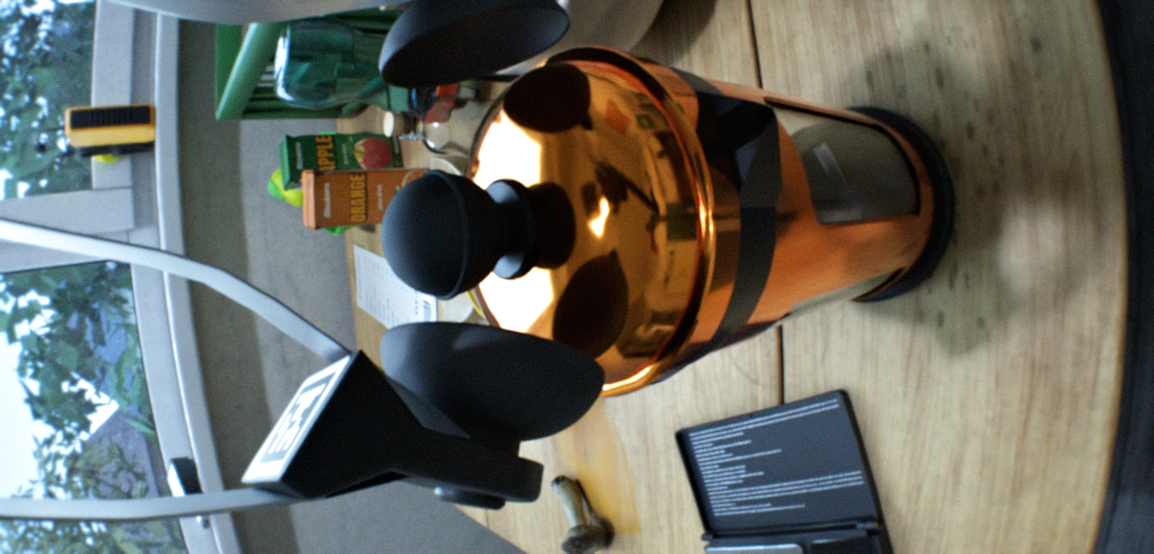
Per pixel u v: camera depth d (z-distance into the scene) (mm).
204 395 628
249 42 394
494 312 132
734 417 289
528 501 92
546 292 114
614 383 125
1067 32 152
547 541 451
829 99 236
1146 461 565
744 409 291
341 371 71
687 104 105
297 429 68
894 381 226
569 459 413
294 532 725
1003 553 185
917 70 202
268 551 699
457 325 86
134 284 737
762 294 123
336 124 774
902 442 224
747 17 262
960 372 202
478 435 92
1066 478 166
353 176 461
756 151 103
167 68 593
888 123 204
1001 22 171
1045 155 167
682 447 322
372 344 711
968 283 197
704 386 311
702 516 313
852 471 242
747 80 267
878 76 216
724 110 106
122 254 58
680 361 114
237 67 440
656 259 101
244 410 693
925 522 215
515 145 117
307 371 749
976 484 197
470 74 134
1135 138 559
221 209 678
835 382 249
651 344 110
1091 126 151
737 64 270
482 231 104
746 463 290
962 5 182
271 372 718
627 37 265
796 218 123
